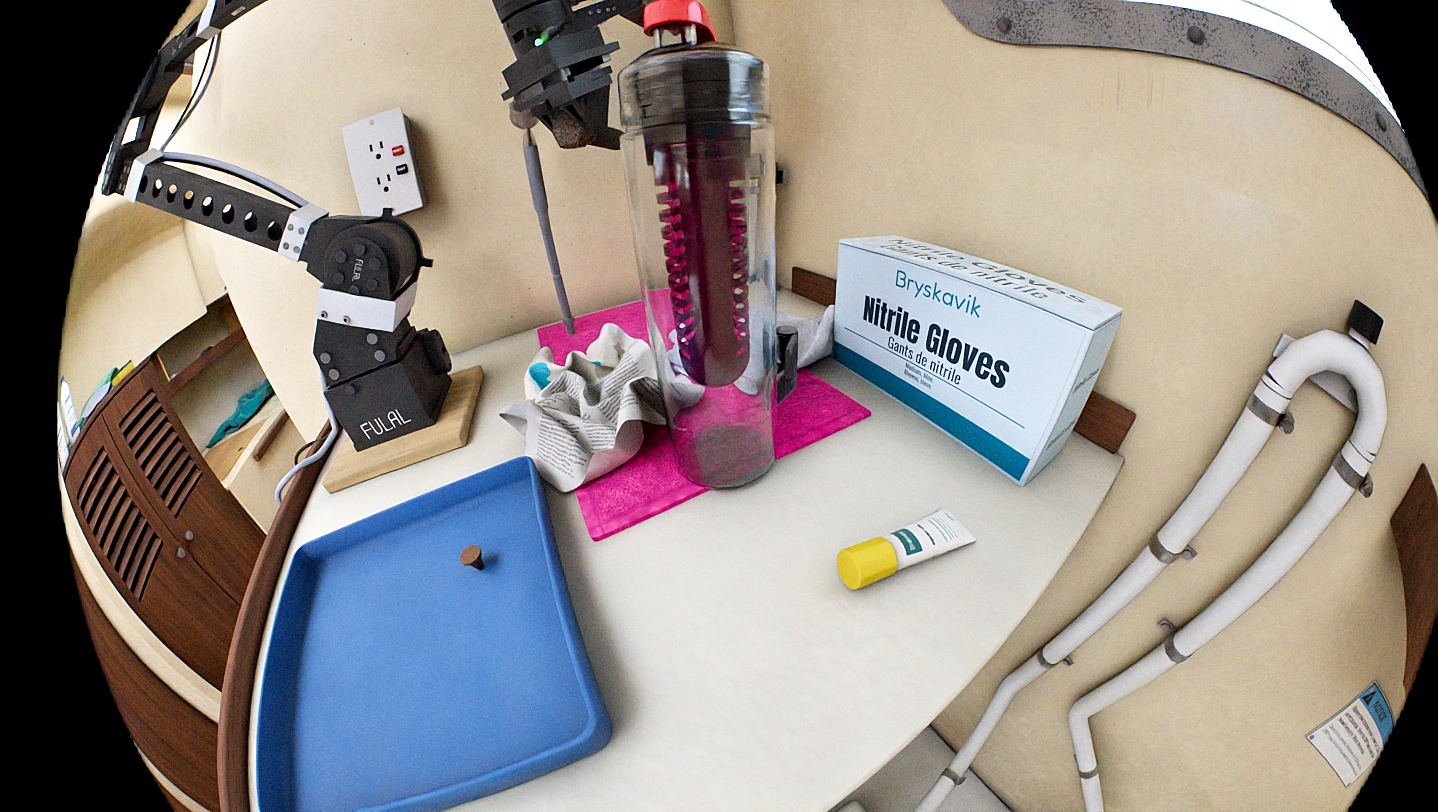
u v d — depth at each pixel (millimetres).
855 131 371
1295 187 82
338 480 231
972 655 151
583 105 245
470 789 88
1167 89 127
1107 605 262
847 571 181
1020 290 206
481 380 377
